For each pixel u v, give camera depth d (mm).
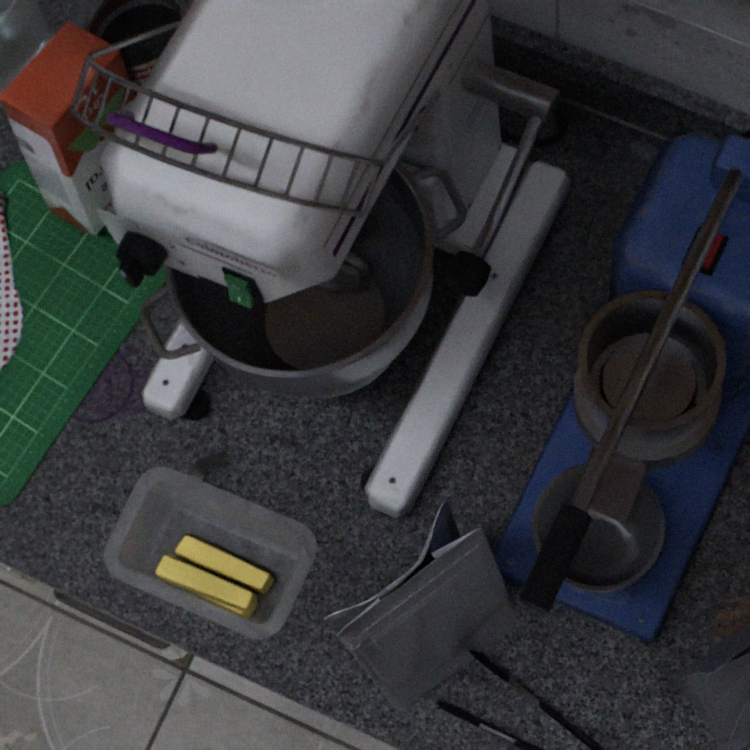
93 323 1494
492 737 1426
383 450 1436
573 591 1421
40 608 2365
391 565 1454
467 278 1240
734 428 1448
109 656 2352
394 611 1230
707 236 1191
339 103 1037
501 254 1461
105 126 1383
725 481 1445
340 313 1422
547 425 1478
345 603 1448
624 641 1442
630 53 1454
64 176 1387
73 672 2347
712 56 1398
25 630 2359
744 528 1460
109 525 1461
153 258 1066
